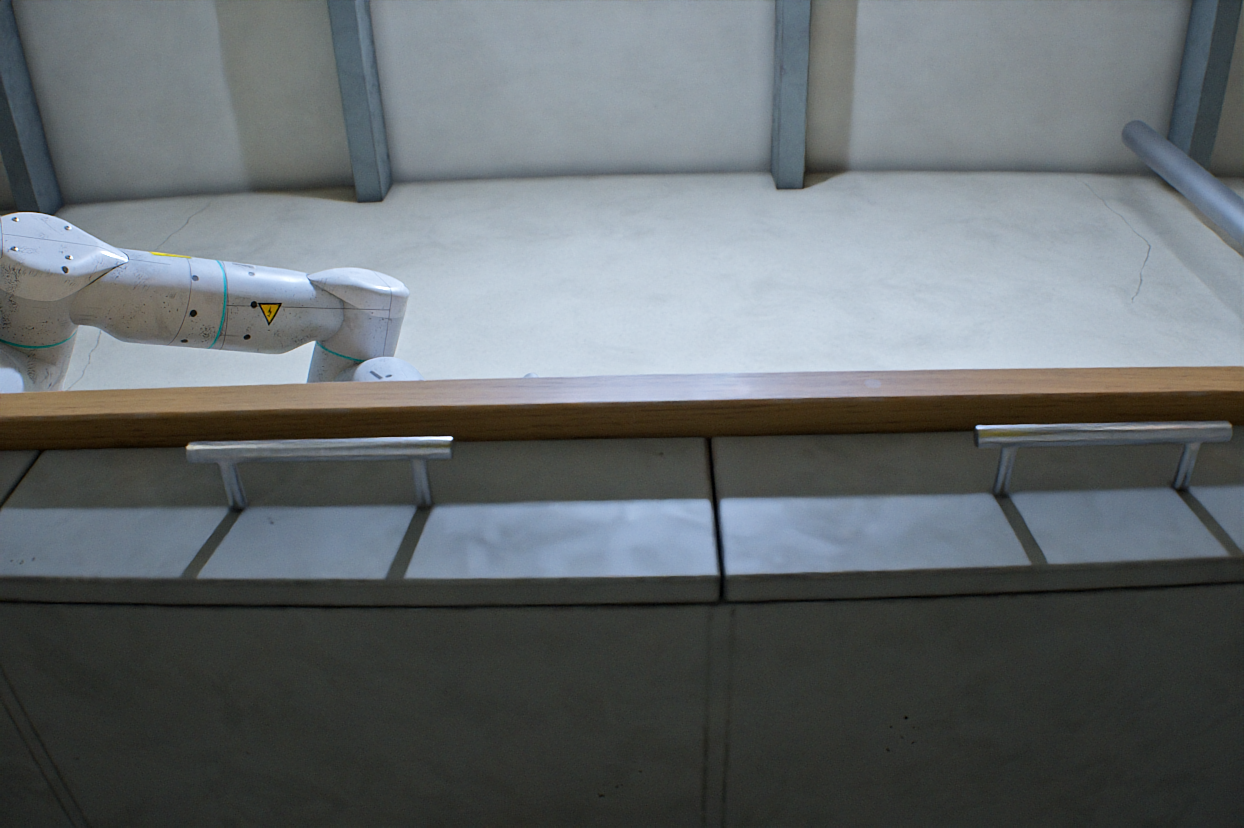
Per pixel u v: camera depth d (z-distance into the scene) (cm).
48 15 254.9
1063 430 54.5
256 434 64.0
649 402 62.5
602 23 258.0
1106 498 56.3
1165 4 249.7
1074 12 252.3
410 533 56.1
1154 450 60.0
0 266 96.9
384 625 54.6
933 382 63.2
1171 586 52.8
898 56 260.9
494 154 277.8
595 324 208.9
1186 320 204.0
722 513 56.7
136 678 57.6
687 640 54.9
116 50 260.8
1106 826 64.5
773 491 58.1
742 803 62.7
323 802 63.5
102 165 279.0
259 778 62.4
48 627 55.6
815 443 61.9
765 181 273.2
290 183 282.5
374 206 268.5
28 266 97.6
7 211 285.4
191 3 254.4
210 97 268.6
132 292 107.1
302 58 263.1
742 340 201.4
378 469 61.2
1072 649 55.2
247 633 55.3
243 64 263.7
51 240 102.0
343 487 59.8
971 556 52.9
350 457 55.8
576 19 257.5
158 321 110.0
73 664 57.2
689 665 55.9
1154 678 56.6
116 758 61.9
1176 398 61.5
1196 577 52.2
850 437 62.3
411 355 201.1
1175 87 261.8
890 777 61.2
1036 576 52.2
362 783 62.2
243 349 119.6
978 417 62.6
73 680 58.0
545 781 61.7
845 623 54.1
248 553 55.0
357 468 61.3
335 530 56.5
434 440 55.7
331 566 54.0
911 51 260.0
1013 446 54.9
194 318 112.3
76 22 256.3
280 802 63.7
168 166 279.4
